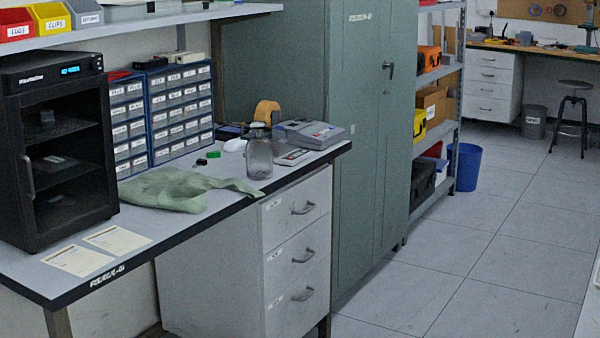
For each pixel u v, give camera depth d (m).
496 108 5.155
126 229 1.465
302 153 1.966
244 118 2.458
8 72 1.187
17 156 1.224
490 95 5.151
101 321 2.095
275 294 1.979
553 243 3.305
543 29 5.316
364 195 2.650
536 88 5.512
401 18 2.684
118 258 1.318
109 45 1.923
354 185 2.543
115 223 1.498
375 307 2.722
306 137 2.071
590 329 1.186
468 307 2.701
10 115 1.190
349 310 2.700
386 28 2.566
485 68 5.106
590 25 4.684
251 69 2.373
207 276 2.028
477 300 2.756
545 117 5.238
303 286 2.139
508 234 3.432
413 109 3.000
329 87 2.219
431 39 5.871
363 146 2.560
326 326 2.402
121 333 2.195
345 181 2.463
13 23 1.385
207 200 1.647
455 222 3.605
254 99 2.405
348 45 2.287
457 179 4.053
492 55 5.040
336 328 2.564
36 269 1.256
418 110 3.450
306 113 2.298
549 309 2.651
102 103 1.412
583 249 3.219
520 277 2.949
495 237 3.398
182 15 1.746
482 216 3.685
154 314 2.345
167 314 2.205
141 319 2.282
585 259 3.105
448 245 3.312
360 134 2.515
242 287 1.956
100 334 2.099
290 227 1.989
